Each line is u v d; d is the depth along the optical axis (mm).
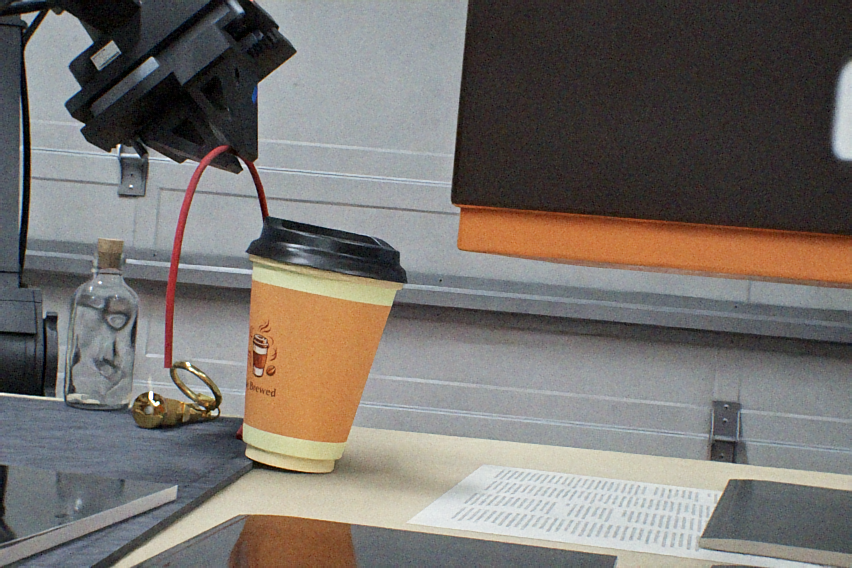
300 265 726
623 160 302
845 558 622
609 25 302
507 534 629
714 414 3059
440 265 3100
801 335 2994
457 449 900
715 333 3054
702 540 636
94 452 735
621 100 302
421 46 3090
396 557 532
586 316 3025
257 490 687
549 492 757
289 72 3113
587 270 3077
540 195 305
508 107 306
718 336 3055
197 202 3135
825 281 298
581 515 695
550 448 946
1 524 510
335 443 752
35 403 914
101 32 793
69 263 3103
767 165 297
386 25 3095
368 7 3096
